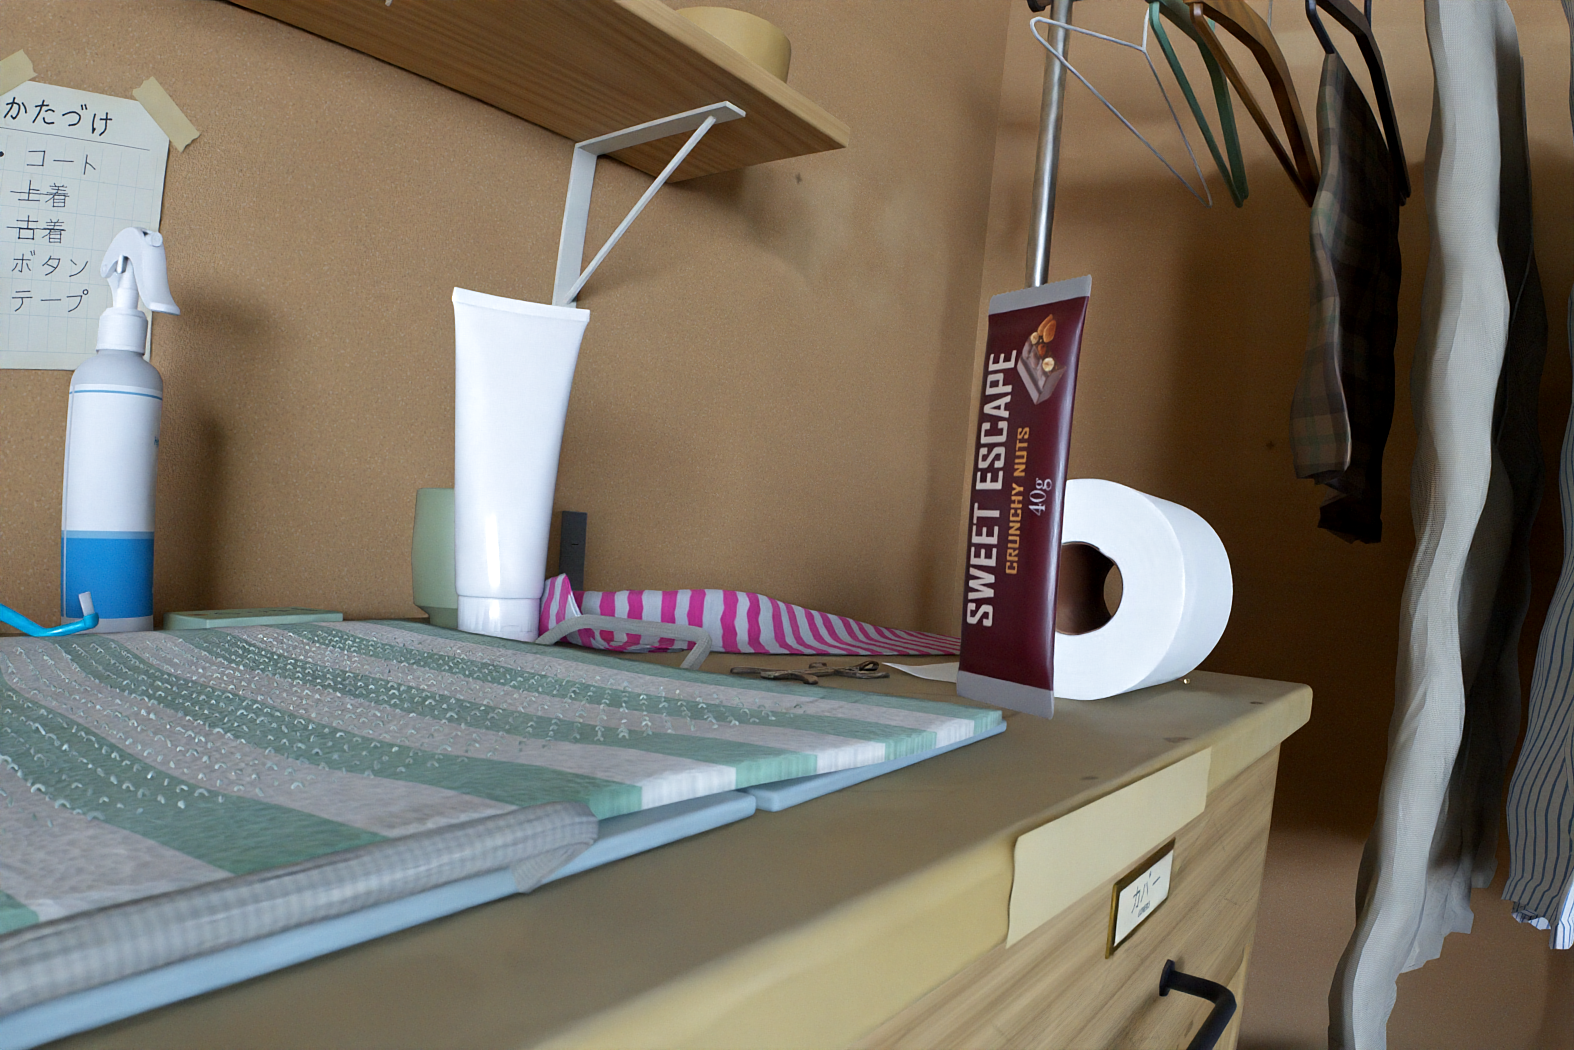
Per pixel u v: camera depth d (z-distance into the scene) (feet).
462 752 0.601
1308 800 3.603
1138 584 1.336
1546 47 2.973
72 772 0.425
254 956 0.305
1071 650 1.382
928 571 3.925
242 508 1.502
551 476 1.444
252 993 0.301
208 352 1.383
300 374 1.564
